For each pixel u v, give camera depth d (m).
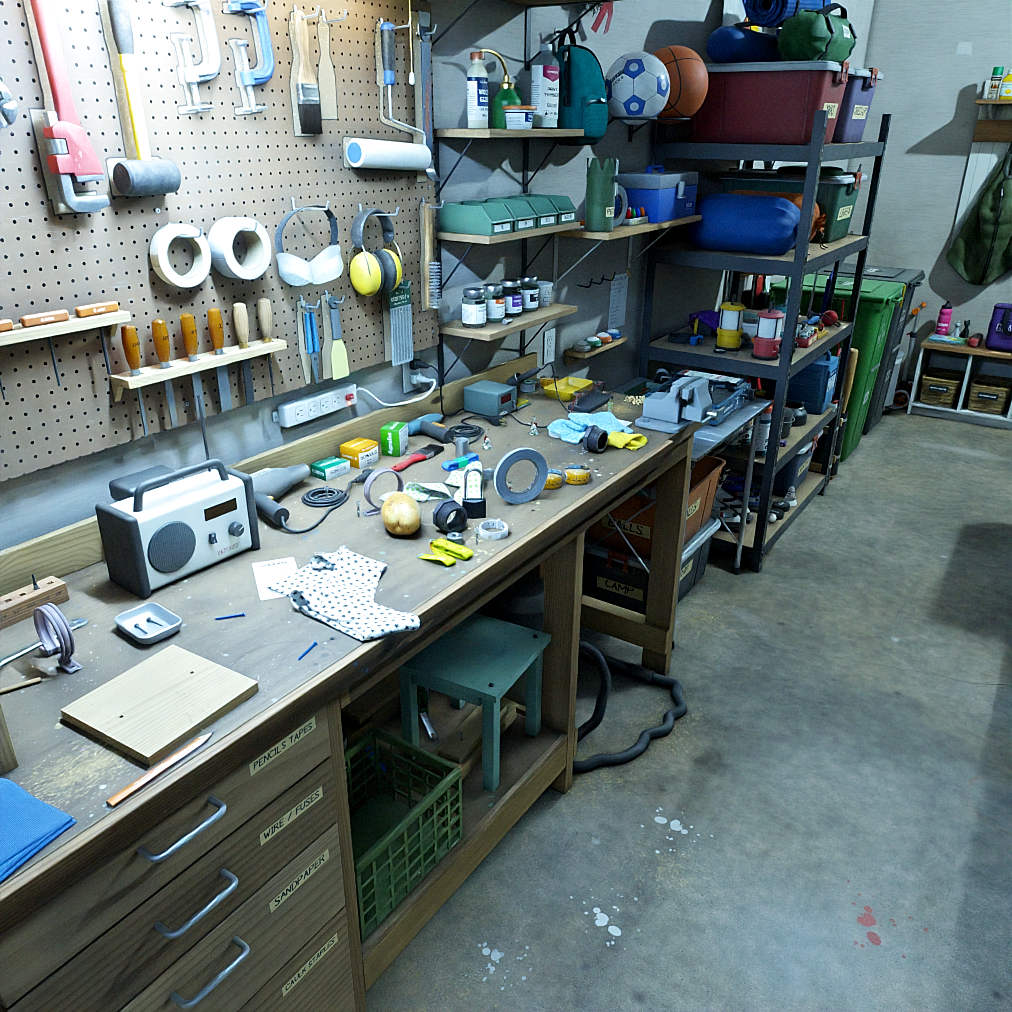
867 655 2.967
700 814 2.278
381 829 1.942
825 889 2.058
